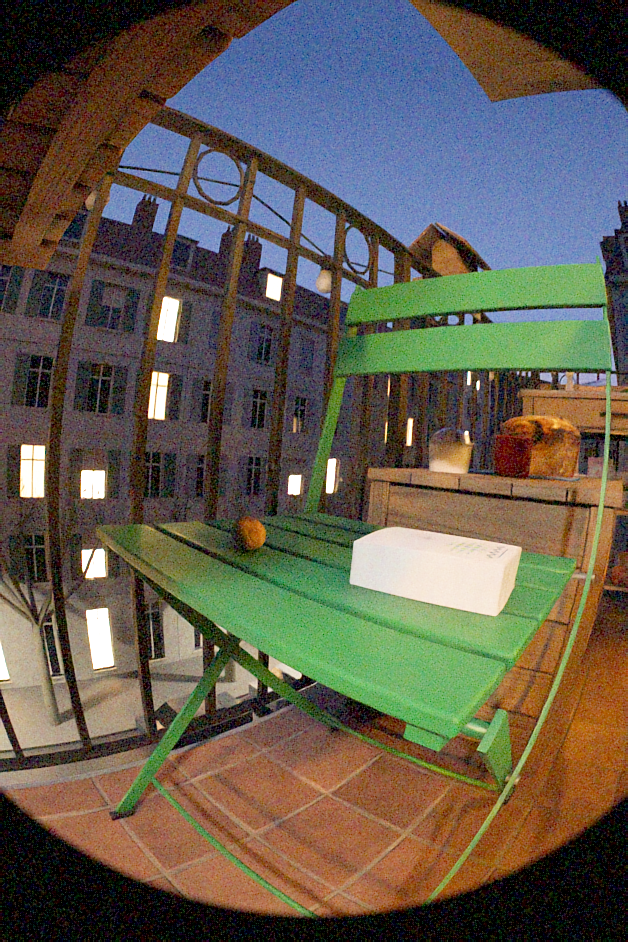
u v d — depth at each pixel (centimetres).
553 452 86.9
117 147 18.1
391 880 30.1
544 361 42.7
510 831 36.2
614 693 69.6
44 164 15.9
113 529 36.4
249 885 28.5
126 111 14.4
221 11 7.8
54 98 11.6
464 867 30.6
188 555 31.7
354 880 30.6
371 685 15.0
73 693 39.8
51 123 13.6
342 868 33.0
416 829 40.7
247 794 48.5
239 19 9.1
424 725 13.0
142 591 48.4
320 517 56.0
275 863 33.5
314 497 62.3
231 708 61.0
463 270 103.4
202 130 47.0
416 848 36.3
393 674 15.9
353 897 27.2
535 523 56.5
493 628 20.5
